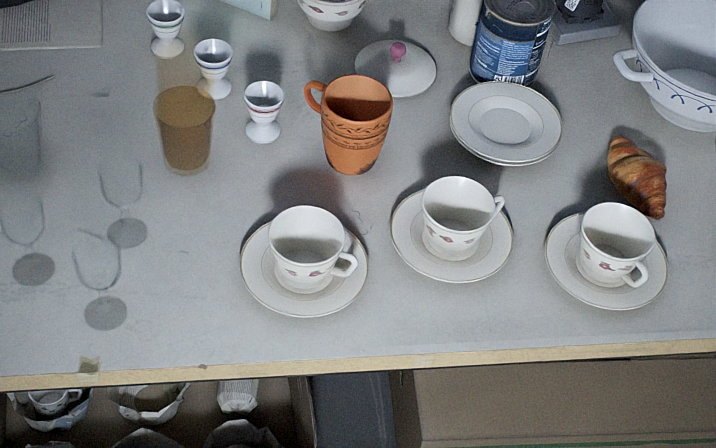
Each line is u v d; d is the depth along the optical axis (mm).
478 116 1330
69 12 1408
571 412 1678
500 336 1143
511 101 1348
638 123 1371
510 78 1363
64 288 1133
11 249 1159
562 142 1337
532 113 1337
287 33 1421
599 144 1340
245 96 1254
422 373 1698
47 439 1827
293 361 1101
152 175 1243
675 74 1427
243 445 1781
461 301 1168
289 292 1142
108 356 1085
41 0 1418
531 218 1253
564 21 1458
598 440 1674
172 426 1864
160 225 1197
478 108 1335
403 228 1206
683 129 1371
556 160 1316
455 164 1297
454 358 1132
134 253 1170
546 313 1168
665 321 1175
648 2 1370
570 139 1341
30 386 1077
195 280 1154
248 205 1227
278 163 1272
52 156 1248
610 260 1144
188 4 1440
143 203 1215
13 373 1063
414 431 1684
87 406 1844
